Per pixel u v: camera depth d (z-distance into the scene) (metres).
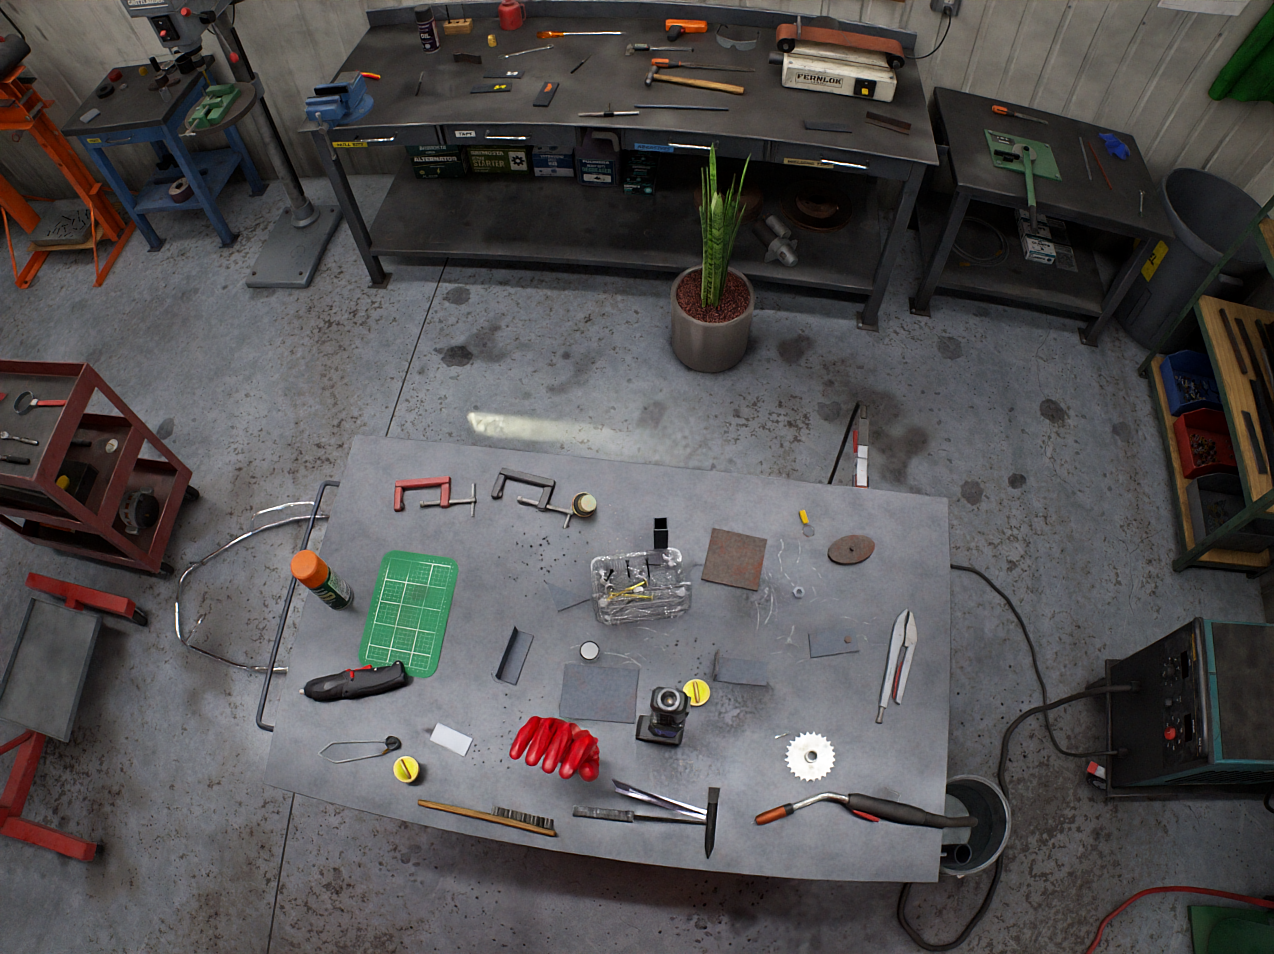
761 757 1.463
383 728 1.499
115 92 2.703
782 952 2.023
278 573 2.593
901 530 1.666
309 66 2.886
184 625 2.506
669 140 2.295
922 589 1.605
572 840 1.400
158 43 2.729
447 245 2.955
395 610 1.609
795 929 2.054
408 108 2.354
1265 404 2.156
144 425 2.303
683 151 2.349
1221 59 2.191
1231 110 2.347
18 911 2.025
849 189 3.057
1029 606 2.475
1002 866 2.078
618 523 1.690
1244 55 2.085
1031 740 2.270
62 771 2.243
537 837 1.403
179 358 3.047
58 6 2.582
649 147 2.352
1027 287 2.847
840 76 2.257
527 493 1.727
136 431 2.265
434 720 1.507
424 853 2.177
